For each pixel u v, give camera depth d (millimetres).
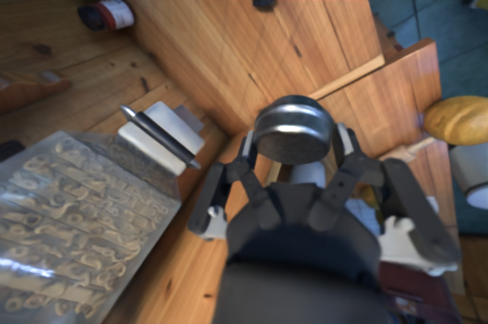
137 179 205
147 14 358
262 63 351
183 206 420
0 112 247
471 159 974
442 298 658
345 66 304
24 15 296
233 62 372
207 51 373
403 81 290
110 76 370
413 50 262
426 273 732
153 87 435
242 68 375
